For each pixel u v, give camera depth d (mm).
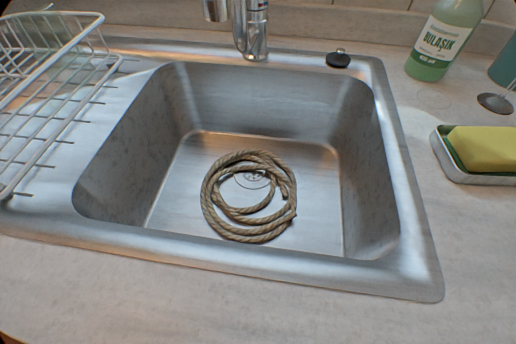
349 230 416
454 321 211
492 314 214
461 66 457
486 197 287
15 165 305
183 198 481
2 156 314
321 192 492
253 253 244
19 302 215
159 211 464
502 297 222
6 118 358
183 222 451
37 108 339
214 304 219
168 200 478
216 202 465
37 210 268
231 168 506
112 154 350
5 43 501
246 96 496
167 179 507
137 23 538
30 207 271
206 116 555
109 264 238
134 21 535
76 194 290
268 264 238
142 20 531
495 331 206
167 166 518
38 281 227
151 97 433
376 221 321
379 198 323
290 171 507
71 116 329
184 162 534
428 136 346
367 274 233
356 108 455
